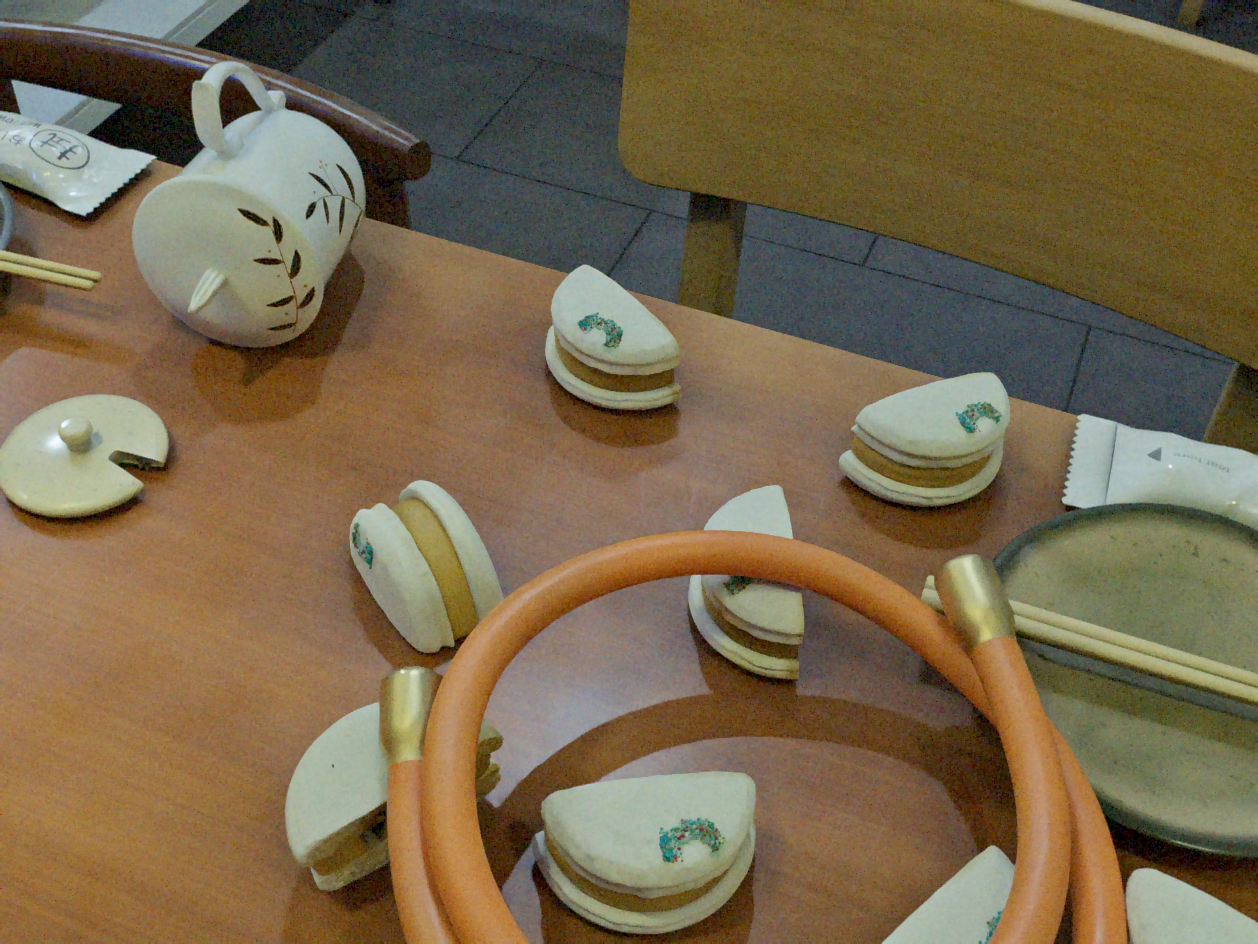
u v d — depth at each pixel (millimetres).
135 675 524
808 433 622
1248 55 693
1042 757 446
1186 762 499
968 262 1920
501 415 625
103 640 535
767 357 656
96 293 675
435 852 405
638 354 604
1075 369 1775
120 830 480
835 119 802
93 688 520
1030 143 764
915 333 1815
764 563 502
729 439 618
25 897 462
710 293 914
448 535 533
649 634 544
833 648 542
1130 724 510
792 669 521
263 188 604
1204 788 492
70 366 639
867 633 547
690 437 618
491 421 622
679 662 535
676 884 438
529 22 2333
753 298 1855
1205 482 580
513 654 461
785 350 660
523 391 636
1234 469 585
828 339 1802
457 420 622
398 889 412
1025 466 612
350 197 651
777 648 521
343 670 529
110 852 475
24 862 471
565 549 572
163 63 928
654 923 451
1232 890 476
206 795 491
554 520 583
